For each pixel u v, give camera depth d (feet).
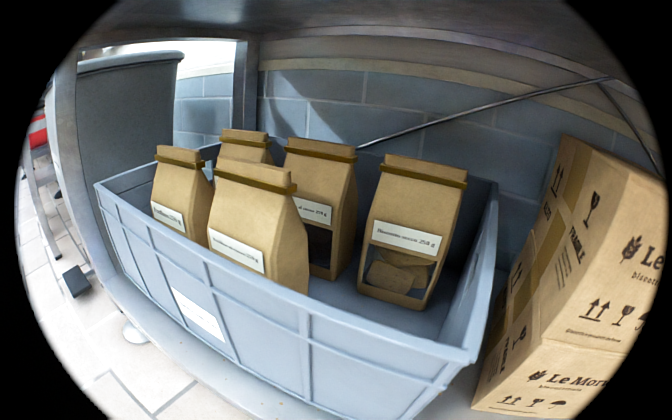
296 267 0.901
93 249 0.992
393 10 0.856
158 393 1.001
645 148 0.754
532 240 0.928
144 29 0.812
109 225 0.921
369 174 1.389
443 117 1.247
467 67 1.133
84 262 1.811
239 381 0.772
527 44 0.868
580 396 0.466
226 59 1.726
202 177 0.946
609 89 0.786
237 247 0.827
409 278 1.071
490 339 0.950
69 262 1.749
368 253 1.188
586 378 0.441
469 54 1.096
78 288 1.391
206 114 2.005
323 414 0.692
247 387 0.755
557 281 0.543
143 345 1.272
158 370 1.143
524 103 1.063
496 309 1.095
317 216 1.114
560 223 0.660
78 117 0.958
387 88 1.349
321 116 1.587
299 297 0.468
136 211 0.686
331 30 1.285
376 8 0.854
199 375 0.758
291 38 1.455
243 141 1.226
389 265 1.084
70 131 0.736
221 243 0.865
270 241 0.778
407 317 1.074
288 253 0.836
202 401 1.041
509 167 1.232
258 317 0.538
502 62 1.037
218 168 0.845
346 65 1.377
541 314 0.557
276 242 0.780
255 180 0.776
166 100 1.466
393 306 1.131
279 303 0.493
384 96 1.376
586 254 0.425
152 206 1.023
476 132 1.243
